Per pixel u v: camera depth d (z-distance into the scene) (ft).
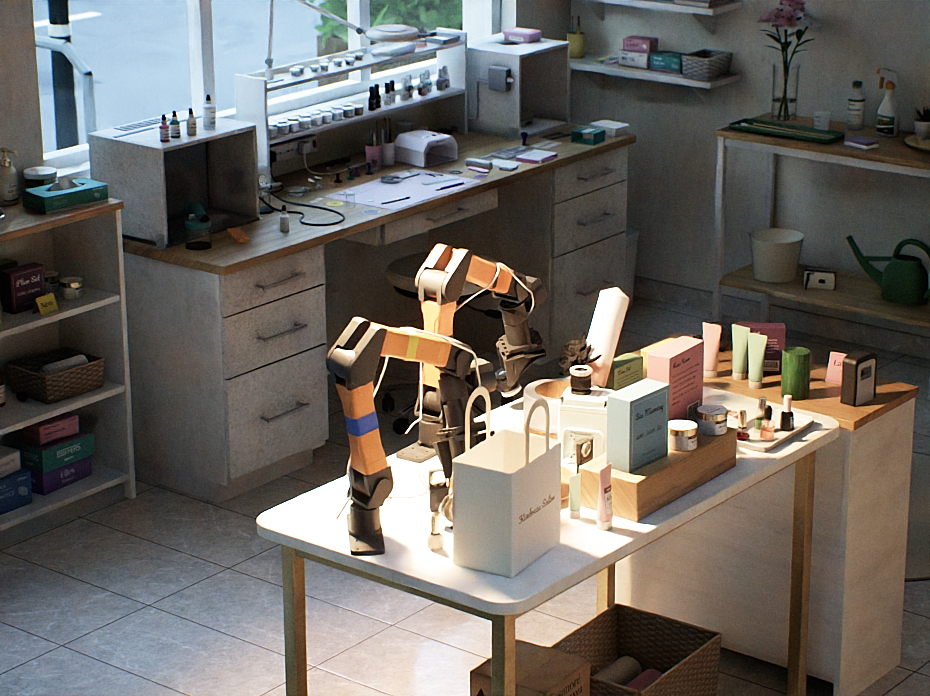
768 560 18.231
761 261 26.282
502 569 14.568
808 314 27.220
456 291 16.400
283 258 21.997
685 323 27.679
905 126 25.818
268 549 21.182
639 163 28.254
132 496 22.379
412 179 24.347
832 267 26.878
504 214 25.938
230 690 18.478
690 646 18.142
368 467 14.966
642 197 28.355
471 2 27.823
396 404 24.951
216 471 22.113
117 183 22.013
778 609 18.292
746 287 26.243
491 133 26.334
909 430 18.215
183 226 22.433
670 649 18.270
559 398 16.828
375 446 14.984
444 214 23.961
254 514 21.988
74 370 21.634
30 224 20.667
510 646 14.538
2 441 22.133
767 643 18.448
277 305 22.060
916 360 26.312
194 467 22.302
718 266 26.405
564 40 28.343
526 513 14.591
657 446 15.681
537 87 26.940
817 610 18.054
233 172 22.797
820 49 26.255
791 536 18.030
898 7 25.509
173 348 22.057
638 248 28.591
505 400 24.661
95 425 22.450
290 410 22.337
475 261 16.608
